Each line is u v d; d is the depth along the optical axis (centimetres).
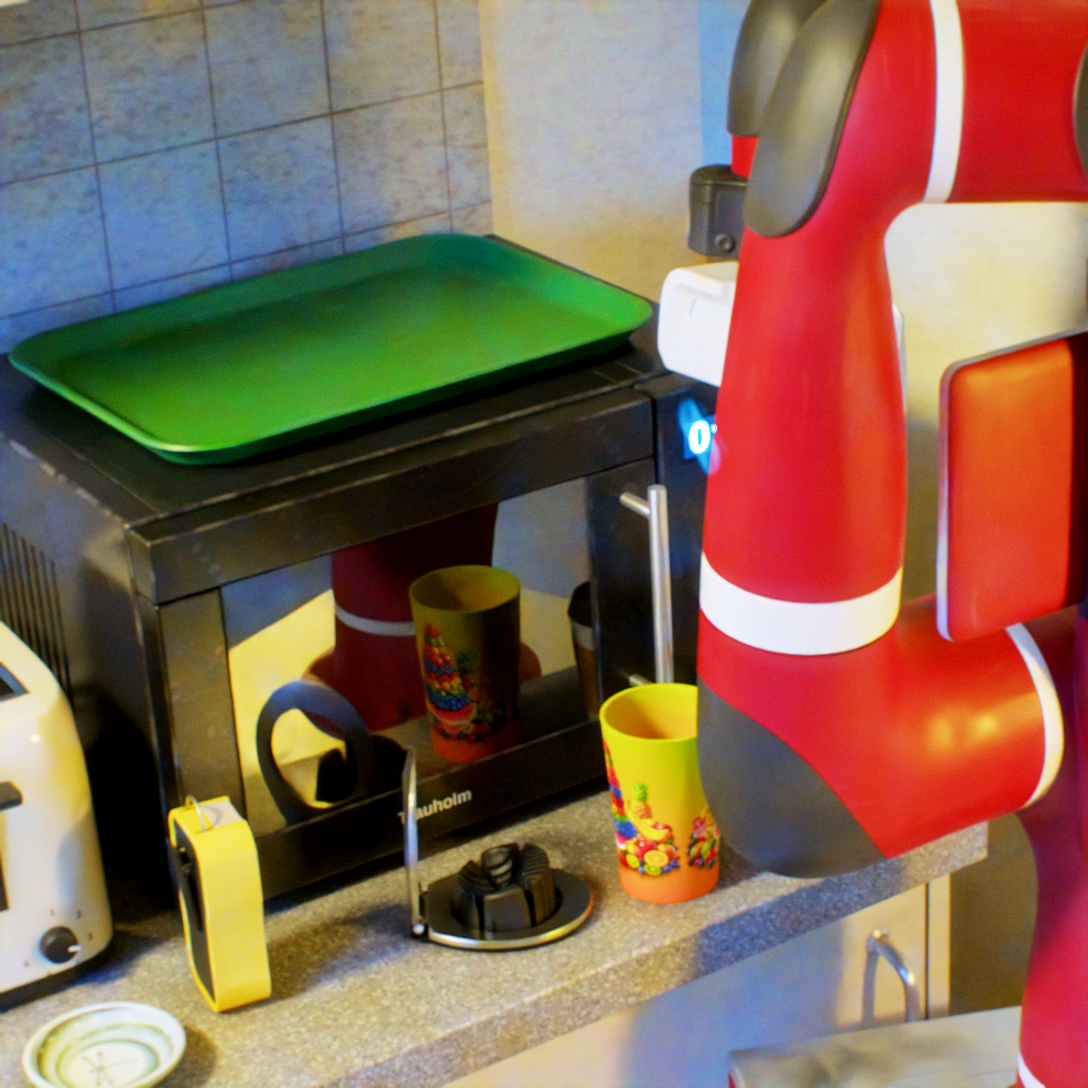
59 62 196.6
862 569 139.8
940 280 210.1
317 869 179.3
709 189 170.5
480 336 193.2
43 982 170.5
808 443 135.3
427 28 212.6
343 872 183.3
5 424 183.4
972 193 129.8
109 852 187.5
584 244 229.0
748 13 168.5
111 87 199.5
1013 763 151.4
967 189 129.4
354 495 171.2
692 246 173.0
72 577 177.3
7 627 192.0
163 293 207.4
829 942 187.7
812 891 179.2
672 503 185.9
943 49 126.3
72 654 181.6
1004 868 224.0
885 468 137.9
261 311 201.0
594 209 228.4
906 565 224.0
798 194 129.1
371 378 186.6
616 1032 179.1
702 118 231.3
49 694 168.0
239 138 206.7
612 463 181.8
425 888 180.8
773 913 177.9
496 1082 174.6
